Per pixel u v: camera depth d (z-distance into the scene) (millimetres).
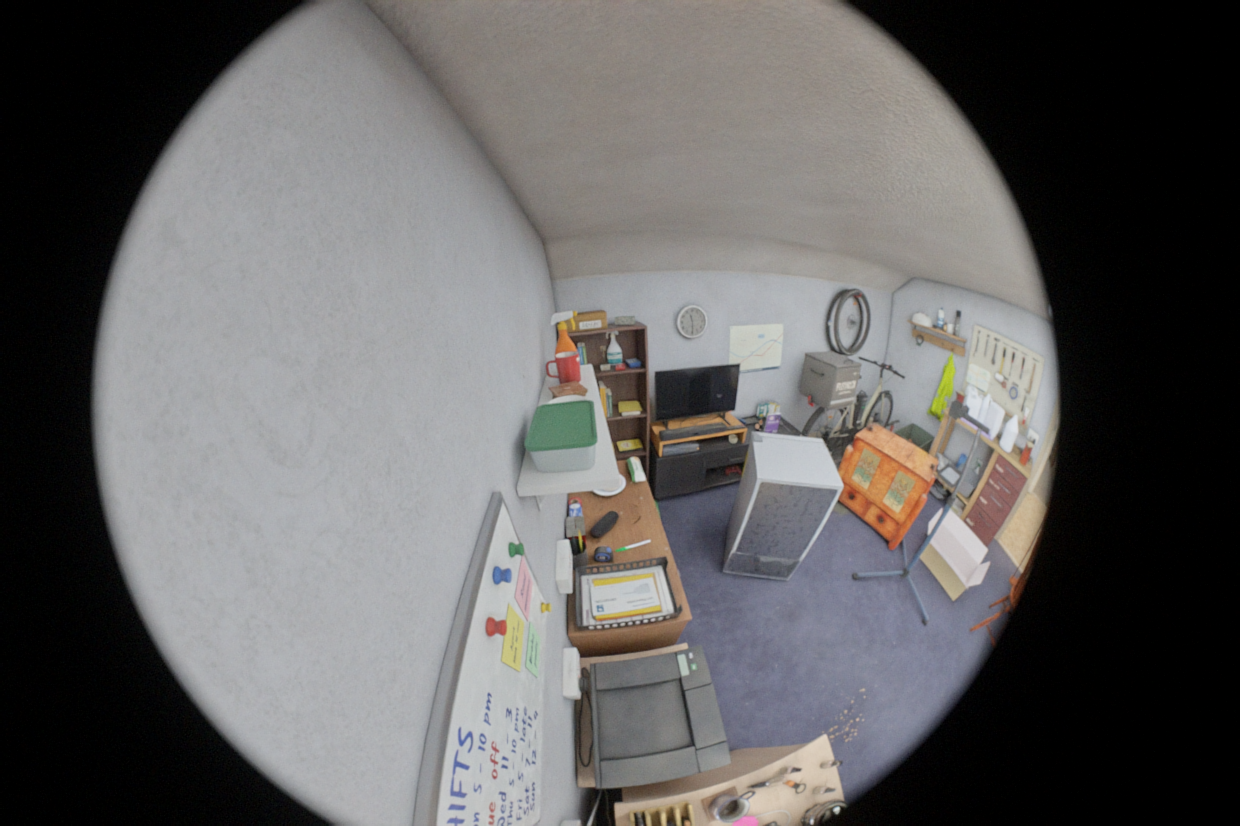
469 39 103
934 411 1278
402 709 81
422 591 156
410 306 196
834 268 1558
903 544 939
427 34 76
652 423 2176
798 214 749
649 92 232
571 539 975
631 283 1832
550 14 85
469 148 306
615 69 184
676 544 1762
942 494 1017
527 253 855
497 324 454
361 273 134
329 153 78
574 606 773
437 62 124
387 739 55
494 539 286
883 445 1231
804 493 1013
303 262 86
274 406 75
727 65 138
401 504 161
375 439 146
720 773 247
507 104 246
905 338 1637
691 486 2079
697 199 780
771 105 193
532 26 101
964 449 848
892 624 567
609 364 1892
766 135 287
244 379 58
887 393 1812
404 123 139
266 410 70
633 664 589
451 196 264
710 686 465
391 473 157
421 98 149
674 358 2064
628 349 2012
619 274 1805
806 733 347
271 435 72
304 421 92
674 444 1986
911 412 1652
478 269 368
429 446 211
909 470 948
